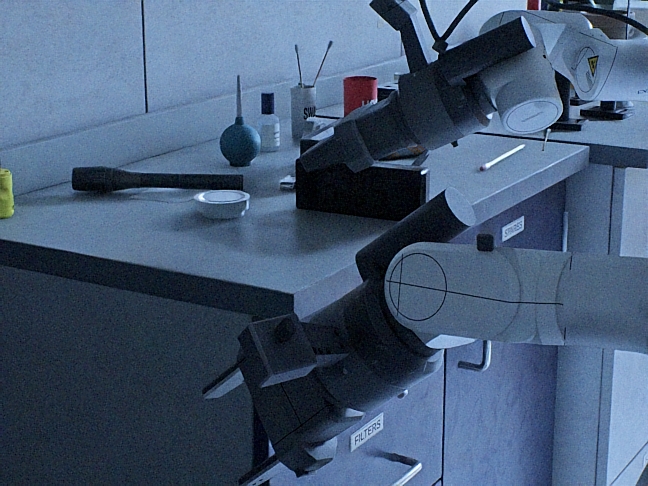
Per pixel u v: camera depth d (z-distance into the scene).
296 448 1.020
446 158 1.788
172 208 1.525
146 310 1.313
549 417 1.973
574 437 2.011
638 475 2.153
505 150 1.839
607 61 1.351
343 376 0.980
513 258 0.885
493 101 1.345
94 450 1.400
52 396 1.415
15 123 1.599
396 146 1.377
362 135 1.383
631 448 2.095
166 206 1.534
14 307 1.414
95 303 1.349
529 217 1.789
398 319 0.934
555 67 1.413
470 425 1.708
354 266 1.306
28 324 1.409
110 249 1.357
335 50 2.238
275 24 2.067
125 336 1.337
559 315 0.884
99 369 1.368
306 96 1.910
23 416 1.447
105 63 1.728
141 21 1.781
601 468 2.001
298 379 1.024
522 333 0.884
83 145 1.677
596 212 1.907
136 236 1.406
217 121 1.925
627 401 2.039
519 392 1.848
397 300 0.932
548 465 2.000
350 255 1.332
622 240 1.903
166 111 1.818
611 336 0.867
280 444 1.029
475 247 0.900
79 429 1.404
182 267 1.293
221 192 1.514
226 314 1.259
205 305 1.270
